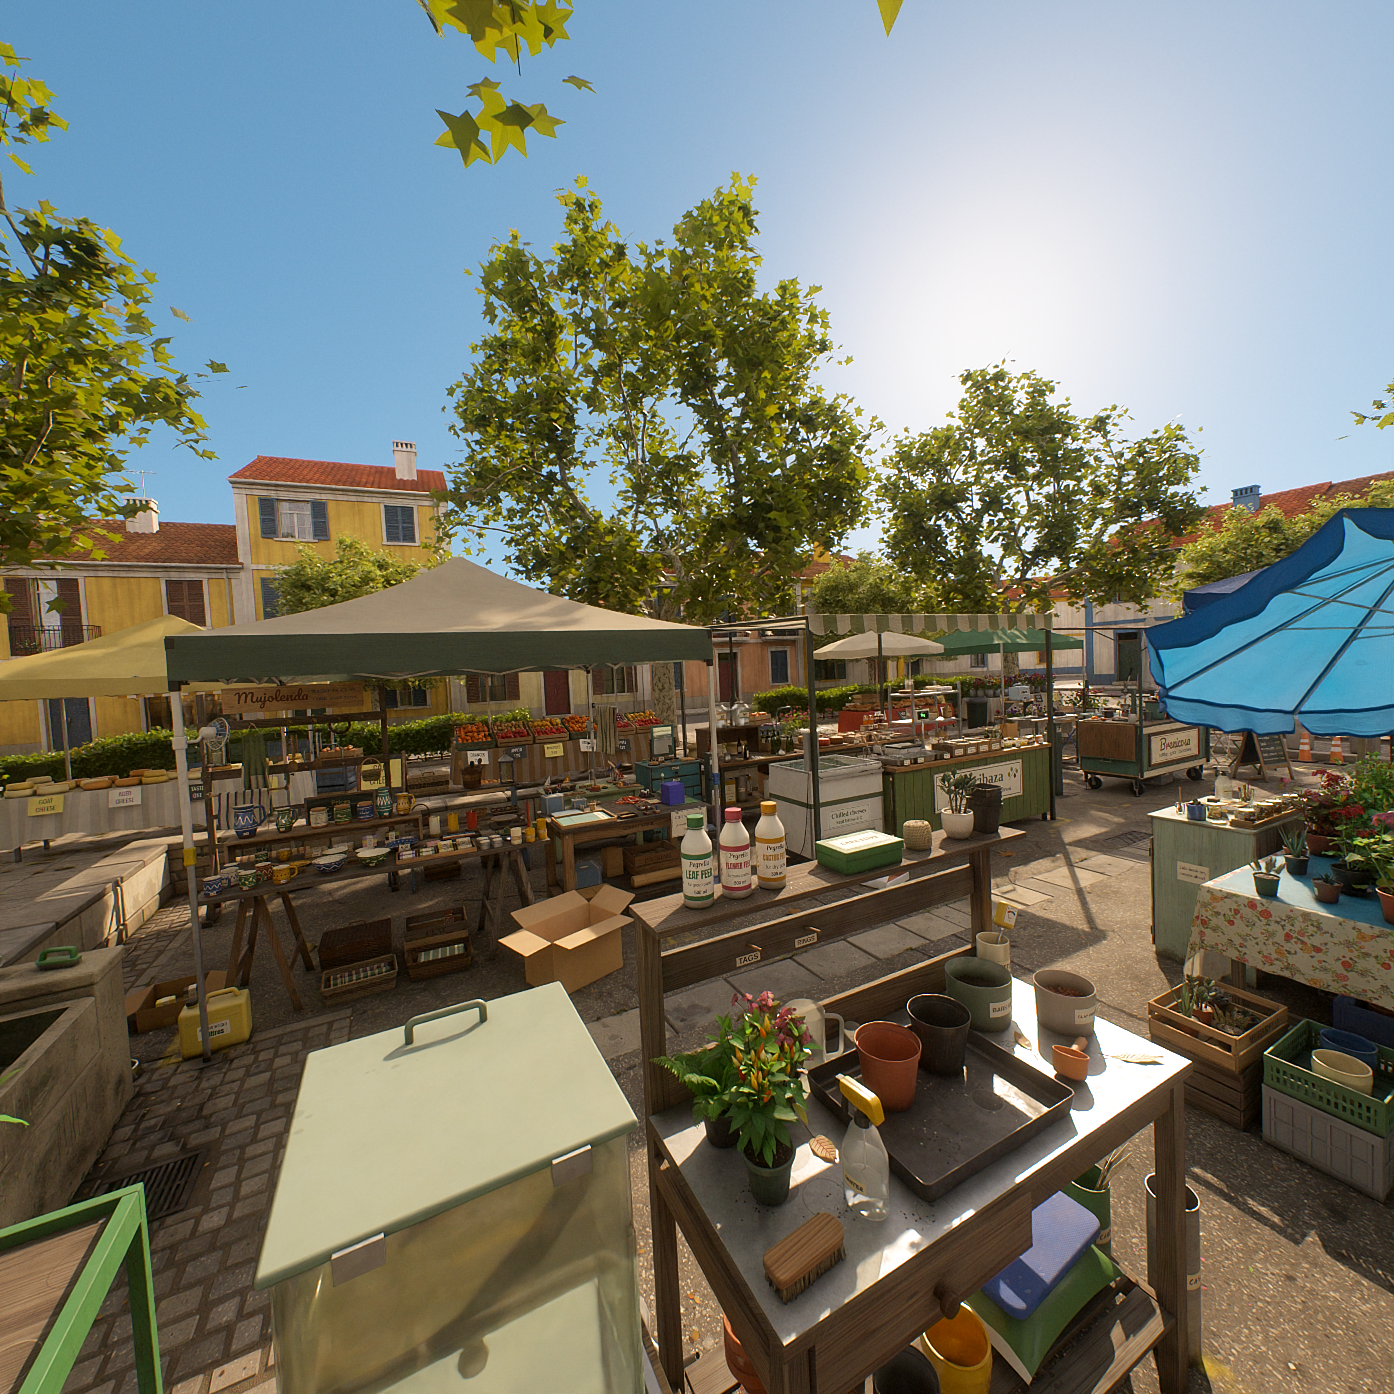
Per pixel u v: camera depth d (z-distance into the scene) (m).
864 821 5.378
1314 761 8.800
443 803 6.627
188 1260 1.937
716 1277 1.077
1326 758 8.855
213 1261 1.922
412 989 3.573
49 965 2.506
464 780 5.895
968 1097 1.327
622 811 4.501
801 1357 0.897
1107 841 5.673
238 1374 1.601
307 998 3.531
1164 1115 1.424
